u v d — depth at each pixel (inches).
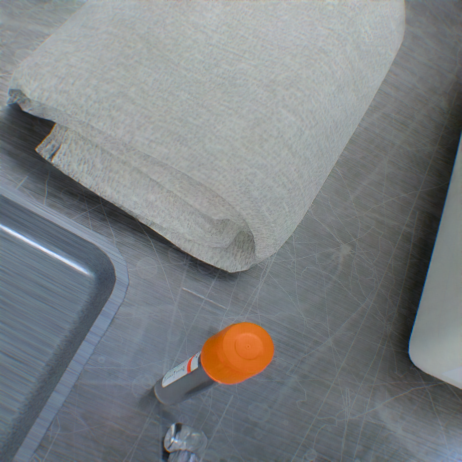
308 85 11.65
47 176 11.54
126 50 11.07
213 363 8.24
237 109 11.16
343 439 11.48
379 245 13.42
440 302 11.58
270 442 11.01
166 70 11.16
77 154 11.16
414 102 15.44
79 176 11.20
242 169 10.75
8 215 10.70
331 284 12.66
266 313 11.95
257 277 12.17
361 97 12.91
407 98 15.41
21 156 11.51
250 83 11.47
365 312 12.67
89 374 10.45
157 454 10.30
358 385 12.00
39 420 9.26
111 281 10.61
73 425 10.04
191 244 11.78
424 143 15.01
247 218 11.00
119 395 10.48
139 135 10.64
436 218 14.24
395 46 14.10
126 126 10.61
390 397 12.13
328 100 11.98
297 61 11.88
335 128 12.19
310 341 12.03
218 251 11.83
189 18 11.87
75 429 10.03
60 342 10.42
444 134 15.37
